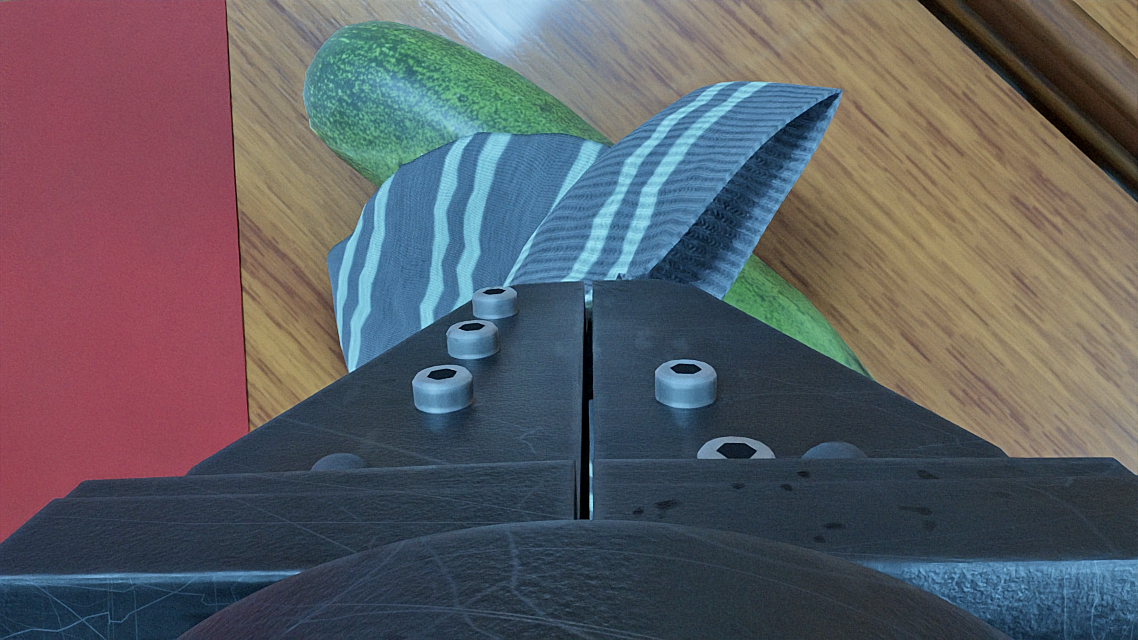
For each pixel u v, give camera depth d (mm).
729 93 166
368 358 216
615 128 215
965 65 199
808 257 210
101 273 244
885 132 203
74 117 241
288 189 232
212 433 243
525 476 56
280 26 228
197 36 231
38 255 247
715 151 146
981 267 203
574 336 103
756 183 154
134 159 239
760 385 87
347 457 61
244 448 78
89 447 251
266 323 237
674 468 56
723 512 51
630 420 79
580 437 76
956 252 203
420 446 76
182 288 240
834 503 51
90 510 54
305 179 231
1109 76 177
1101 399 201
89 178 242
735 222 150
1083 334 200
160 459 247
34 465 255
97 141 240
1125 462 202
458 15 219
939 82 200
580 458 72
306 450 77
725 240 149
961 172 201
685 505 52
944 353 206
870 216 206
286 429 82
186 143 235
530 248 159
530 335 105
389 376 94
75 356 248
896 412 79
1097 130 196
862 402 82
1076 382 202
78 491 58
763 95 160
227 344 239
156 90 235
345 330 219
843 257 208
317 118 196
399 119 185
